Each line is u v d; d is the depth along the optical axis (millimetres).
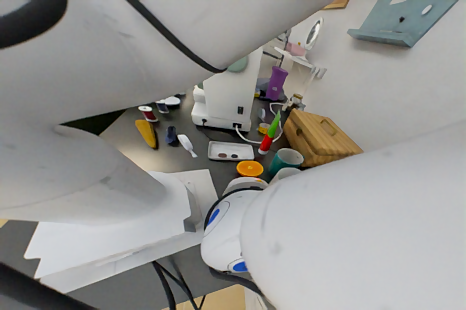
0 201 58
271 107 747
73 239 120
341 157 430
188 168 302
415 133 490
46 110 54
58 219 88
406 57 513
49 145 60
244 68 279
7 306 130
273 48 1317
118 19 59
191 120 428
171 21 62
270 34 69
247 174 311
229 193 132
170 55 75
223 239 84
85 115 70
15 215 70
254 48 77
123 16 59
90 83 59
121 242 129
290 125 518
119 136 301
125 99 77
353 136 729
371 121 638
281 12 59
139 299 158
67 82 53
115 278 163
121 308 150
